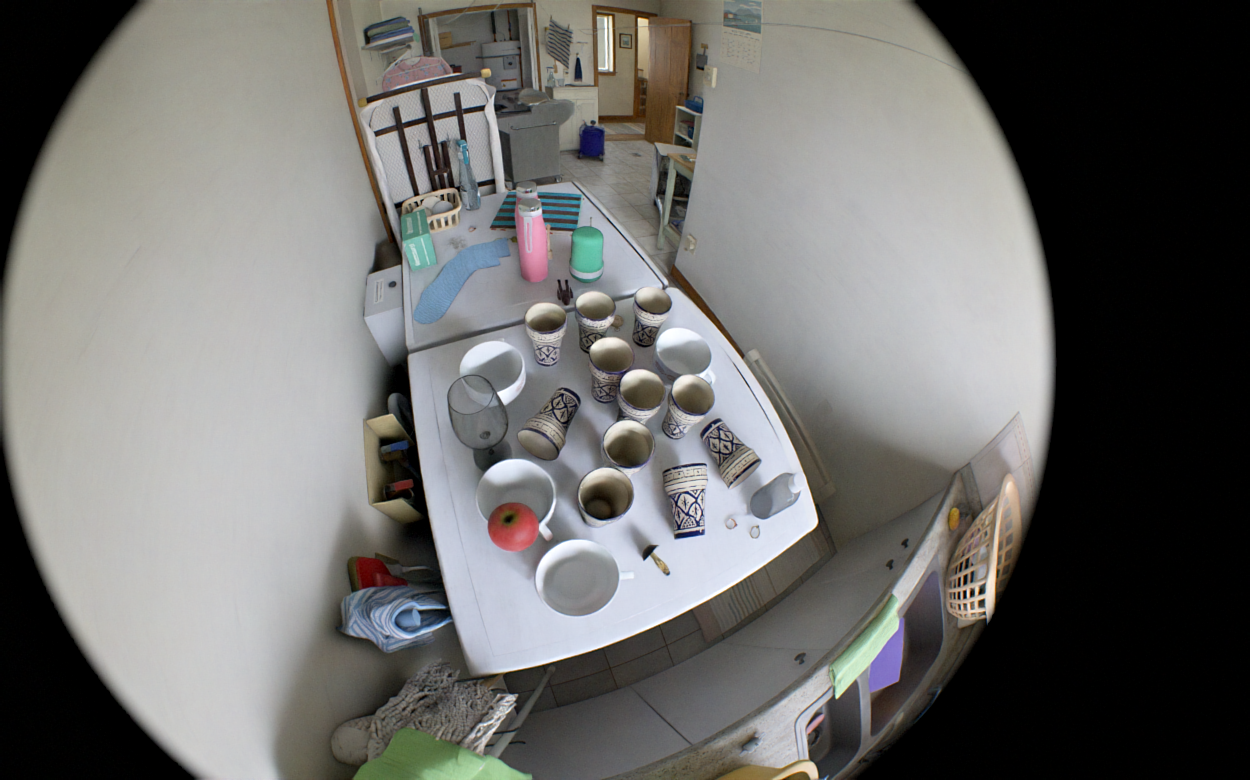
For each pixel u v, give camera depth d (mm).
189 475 199
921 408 643
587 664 1037
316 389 546
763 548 470
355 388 745
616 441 559
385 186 1114
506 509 440
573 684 982
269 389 393
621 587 474
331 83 772
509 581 496
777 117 966
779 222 1249
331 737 166
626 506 470
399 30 1322
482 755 183
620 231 1052
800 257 1193
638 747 387
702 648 997
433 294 910
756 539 482
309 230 619
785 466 556
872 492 903
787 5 488
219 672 108
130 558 88
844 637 333
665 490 539
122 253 132
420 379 751
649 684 796
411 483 703
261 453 336
